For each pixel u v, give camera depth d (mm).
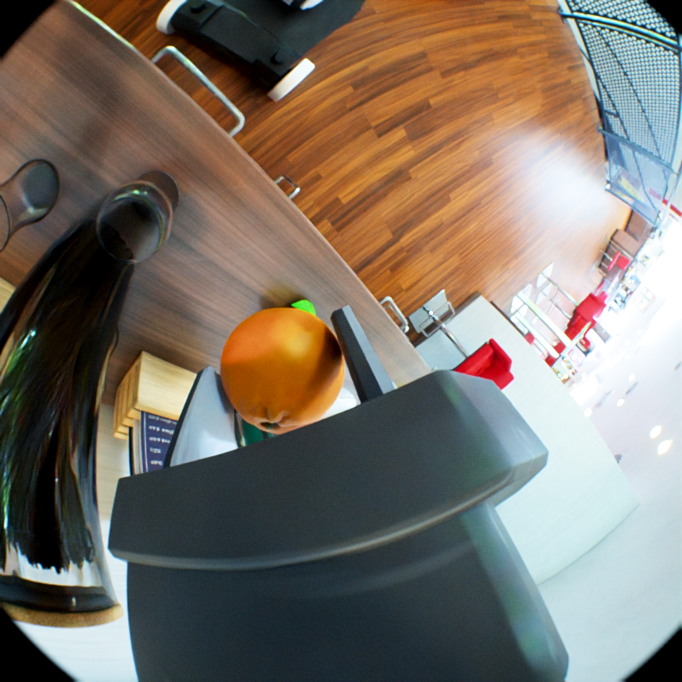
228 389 93
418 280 1871
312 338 94
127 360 266
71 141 78
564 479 1323
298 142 862
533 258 2501
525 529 1305
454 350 2297
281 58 432
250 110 677
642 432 1556
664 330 2874
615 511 899
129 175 138
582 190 1939
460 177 1307
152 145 132
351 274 349
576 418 1470
